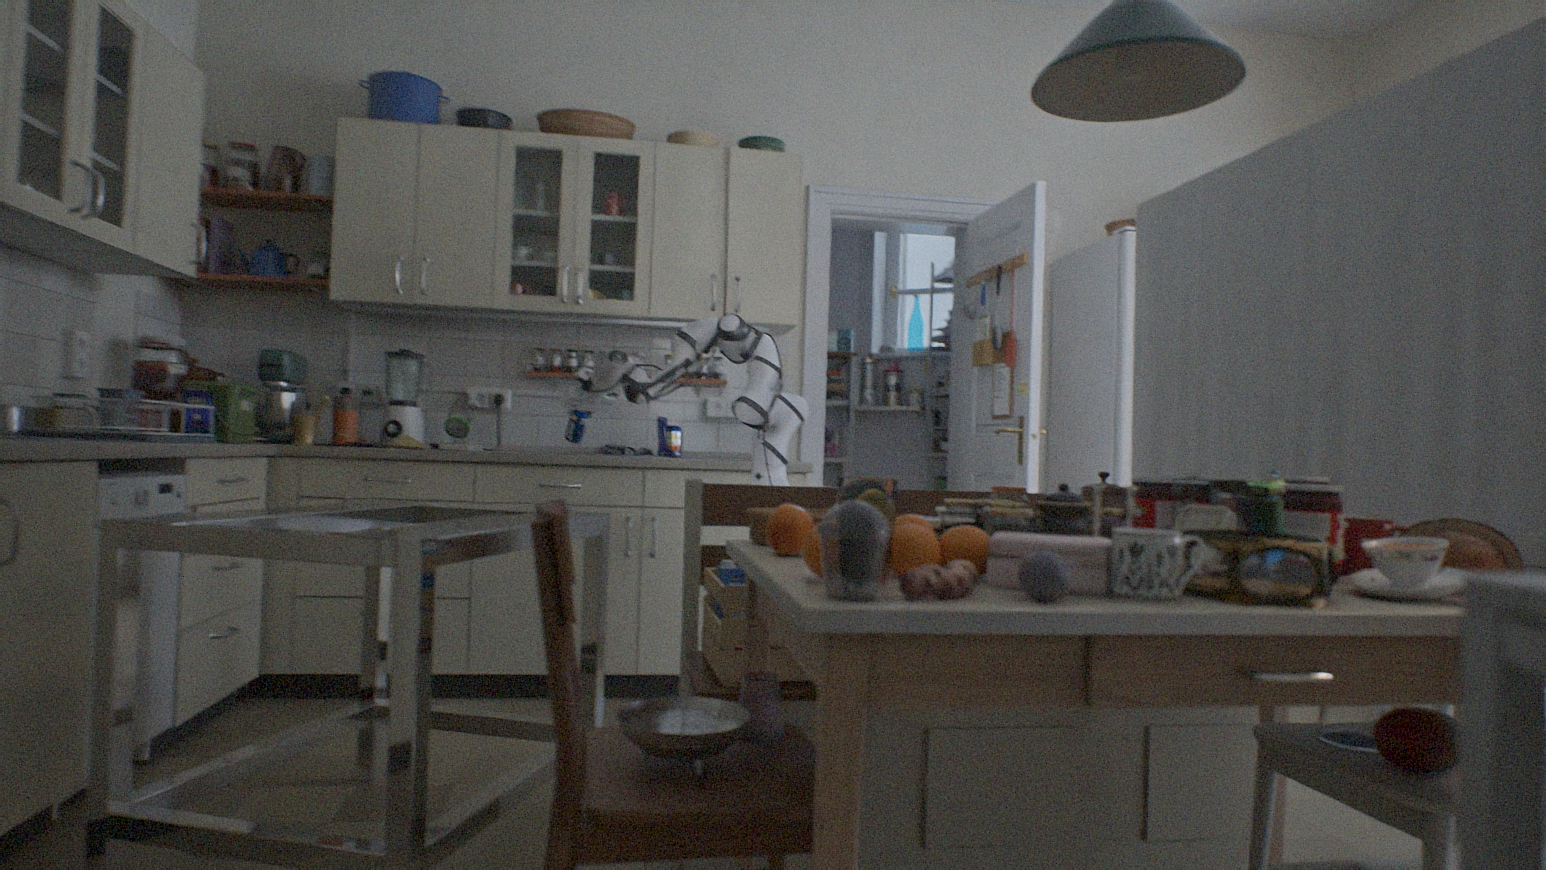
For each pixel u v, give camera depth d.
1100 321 3.792
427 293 3.562
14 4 2.164
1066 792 1.956
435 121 3.709
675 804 1.233
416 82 3.625
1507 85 1.761
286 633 3.243
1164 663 1.118
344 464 3.280
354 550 1.625
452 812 1.790
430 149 3.573
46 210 2.318
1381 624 1.129
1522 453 1.700
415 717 1.592
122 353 3.327
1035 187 3.572
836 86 4.161
